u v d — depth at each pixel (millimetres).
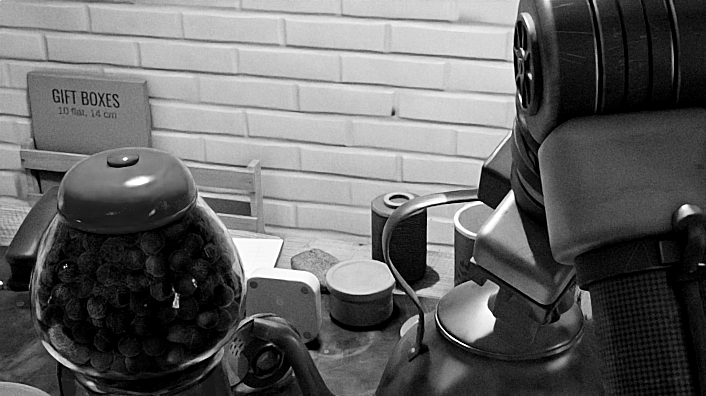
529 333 605
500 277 525
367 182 2025
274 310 1001
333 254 1167
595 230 391
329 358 987
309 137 2012
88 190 666
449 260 1150
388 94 1931
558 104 407
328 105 1972
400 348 786
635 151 394
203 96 2033
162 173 681
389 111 1945
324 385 766
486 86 1877
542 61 409
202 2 1947
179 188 682
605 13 404
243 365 908
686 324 385
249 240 1182
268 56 1959
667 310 386
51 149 2134
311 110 1985
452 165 1961
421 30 1861
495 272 524
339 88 1951
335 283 1034
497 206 559
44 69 2098
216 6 1943
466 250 1014
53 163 2122
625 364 390
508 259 507
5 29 2082
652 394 382
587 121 406
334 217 2076
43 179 2167
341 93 1954
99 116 2076
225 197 2121
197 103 2045
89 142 2105
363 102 1951
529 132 458
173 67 2020
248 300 1003
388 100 1936
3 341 1021
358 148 1999
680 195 385
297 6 1903
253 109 2020
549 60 402
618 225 386
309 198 2072
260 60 1967
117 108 2059
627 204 386
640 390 385
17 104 2150
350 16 1888
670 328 385
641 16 403
